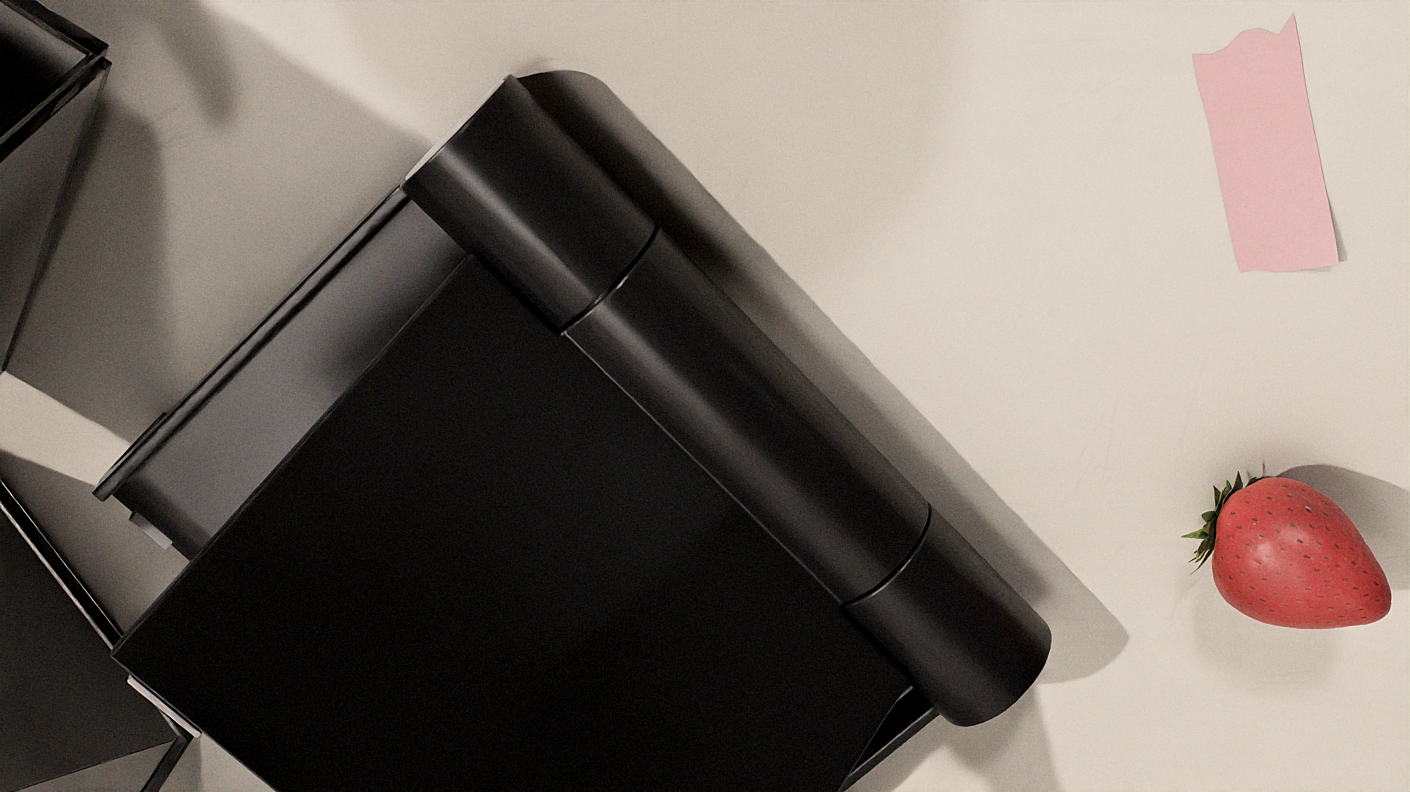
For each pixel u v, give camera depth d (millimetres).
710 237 255
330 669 220
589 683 237
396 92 251
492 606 231
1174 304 248
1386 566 265
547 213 233
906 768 304
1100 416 260
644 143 249
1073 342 254
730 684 248
